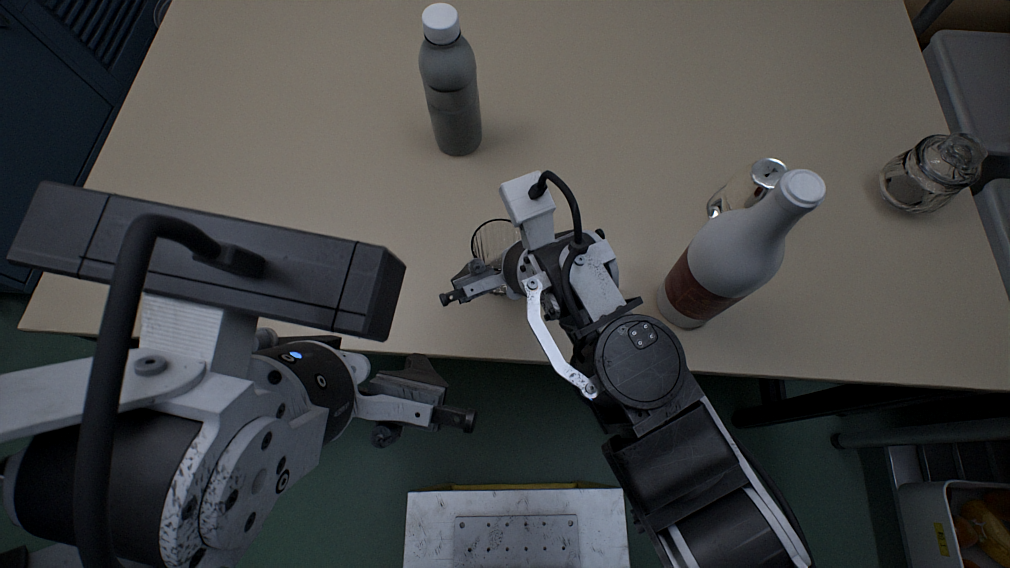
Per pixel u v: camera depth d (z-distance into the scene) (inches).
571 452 50.20
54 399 5.15
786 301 24.78
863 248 25.98
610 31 31.99
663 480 12.24
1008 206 36.26
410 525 31.06
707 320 22.82
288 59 30.80
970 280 25.32
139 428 5.50
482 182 27.38
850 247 26.00
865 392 32.56
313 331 23.95
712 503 13.04
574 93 29.93
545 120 29.11
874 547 47.09
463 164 27.84
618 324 12.87
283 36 31.56
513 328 24.10
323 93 29.76
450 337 23.89
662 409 12.43
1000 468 44.84
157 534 5.20
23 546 6.12
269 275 6.04
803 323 24.33
